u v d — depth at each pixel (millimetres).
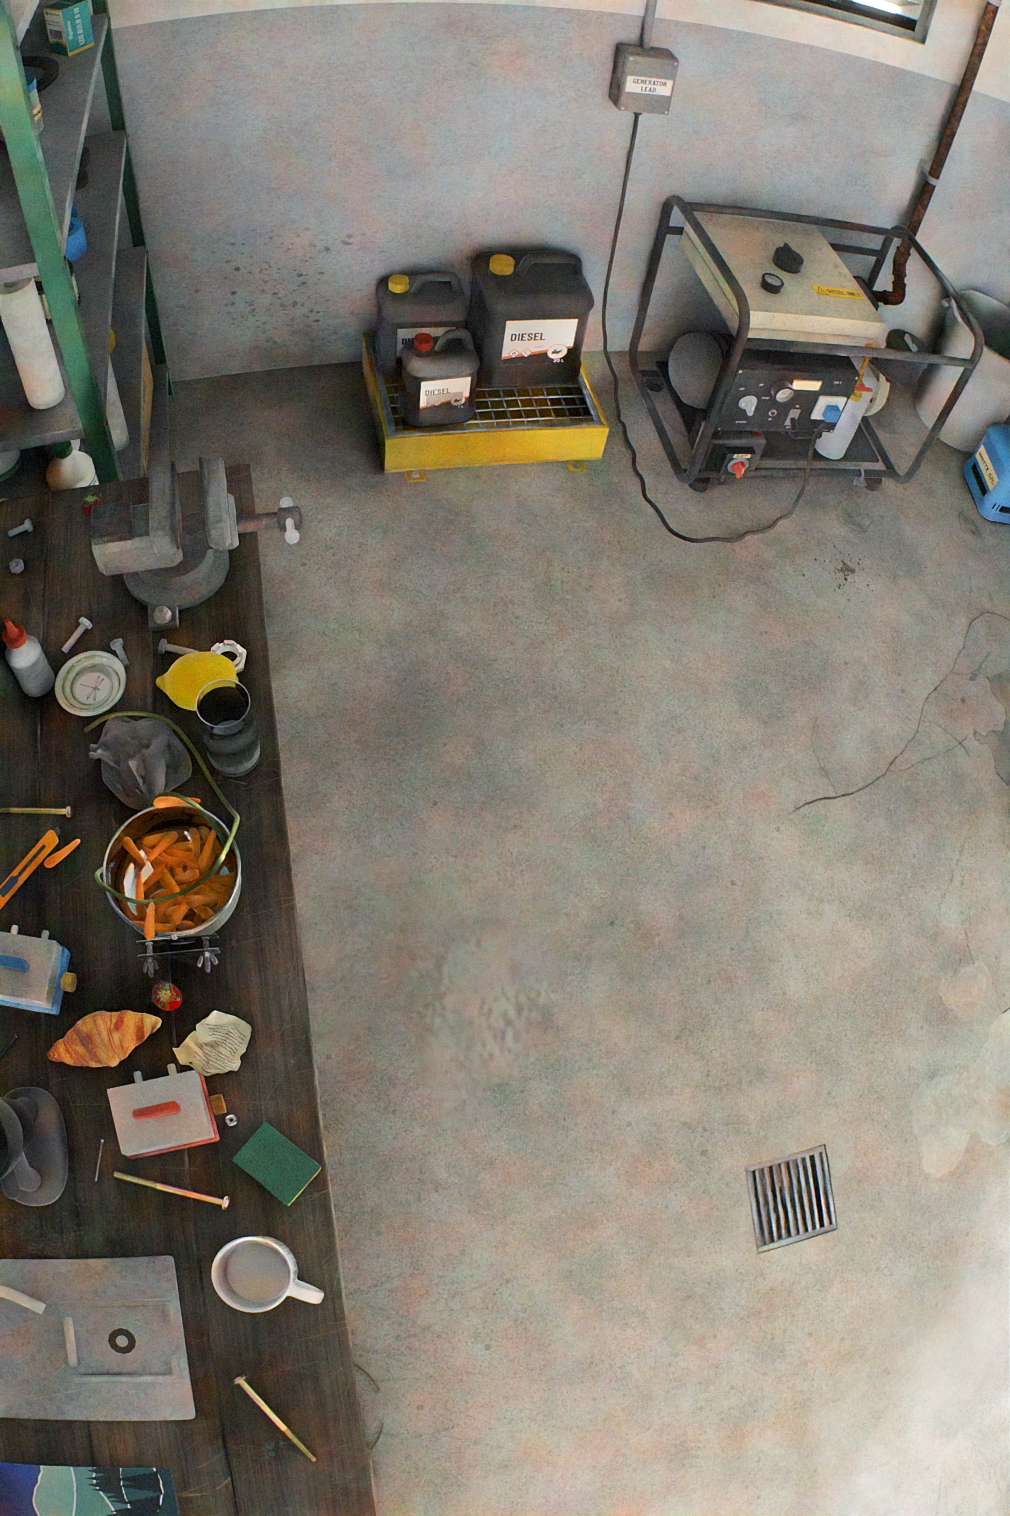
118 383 2025
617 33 1802
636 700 2330
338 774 2256
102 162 1845
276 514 1327
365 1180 1893
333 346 2742
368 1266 1819
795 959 2063
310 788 2243
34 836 1232
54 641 1350
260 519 1324
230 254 2384
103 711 1280
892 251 2419
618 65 1860
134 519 1299
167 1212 1044
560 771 2256
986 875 2130
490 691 2341
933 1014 1994
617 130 2085
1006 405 2478
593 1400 1683
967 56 1689
